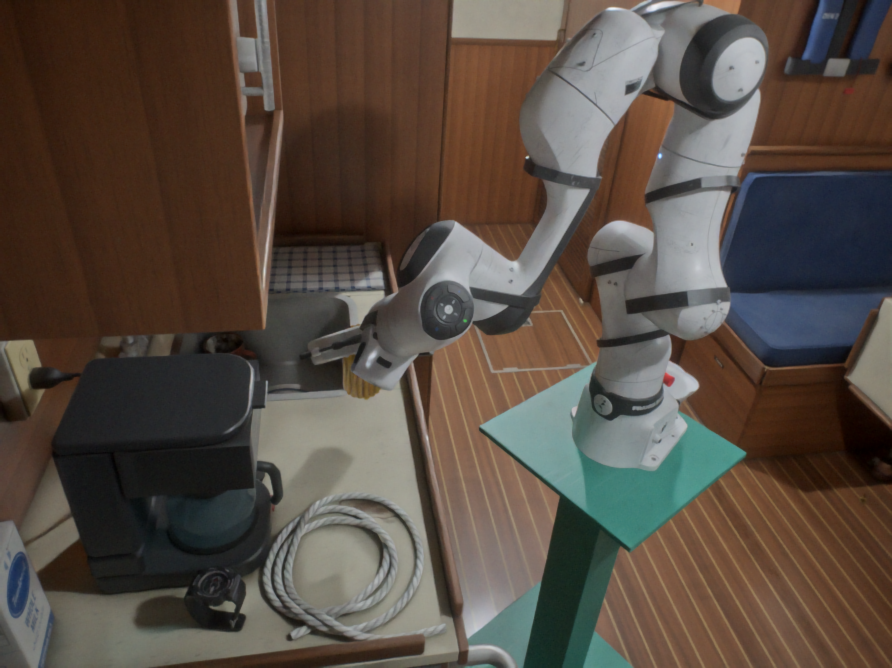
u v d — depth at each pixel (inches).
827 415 95.06
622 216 114.41
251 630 33.79
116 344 52.51
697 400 104.81
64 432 29.87
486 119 143.80
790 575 81.36
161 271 19.79
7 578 28.55
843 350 89.68
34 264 19.05
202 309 20.70
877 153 92.65
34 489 39.98
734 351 93.74
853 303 99.03
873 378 83.63
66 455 31.02
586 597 54.77
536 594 76.48
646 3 34.40
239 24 34.80
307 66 59.78
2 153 17.30
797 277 100.79
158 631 33.47
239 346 59.99
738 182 36.27
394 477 42.77
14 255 18.81
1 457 36.20
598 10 117.87
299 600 34.52
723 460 47.21
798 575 81.43
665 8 32.41
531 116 32.16
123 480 30.74
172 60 16.76
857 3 81.91
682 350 109.63
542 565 80.38
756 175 90.60
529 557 81.21
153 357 34.67
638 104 106.96
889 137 94.07
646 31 30.85
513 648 71.00
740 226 93.94
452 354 114.34
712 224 37.19
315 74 60.26
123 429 30.26
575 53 31.23
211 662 31.22
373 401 48.71
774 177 90.63
